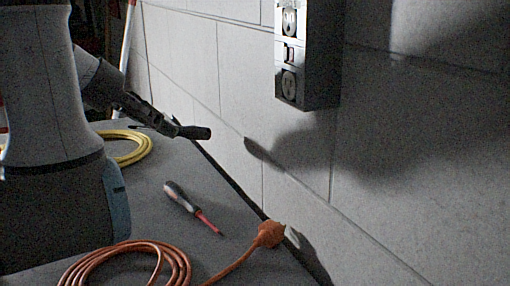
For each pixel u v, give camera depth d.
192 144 1.065
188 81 1.086
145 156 0.998
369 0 0.419
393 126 0.417
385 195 0.446
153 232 0.697
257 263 0.617
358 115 0.465
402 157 0.413
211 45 0.876
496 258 0.334
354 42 0.451
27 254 0.375
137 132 1.107
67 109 0.380
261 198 0.763
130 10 1.471
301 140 0.592
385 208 0.449
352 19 0.448
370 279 0.495
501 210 0.323
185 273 0.599
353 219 0.507
